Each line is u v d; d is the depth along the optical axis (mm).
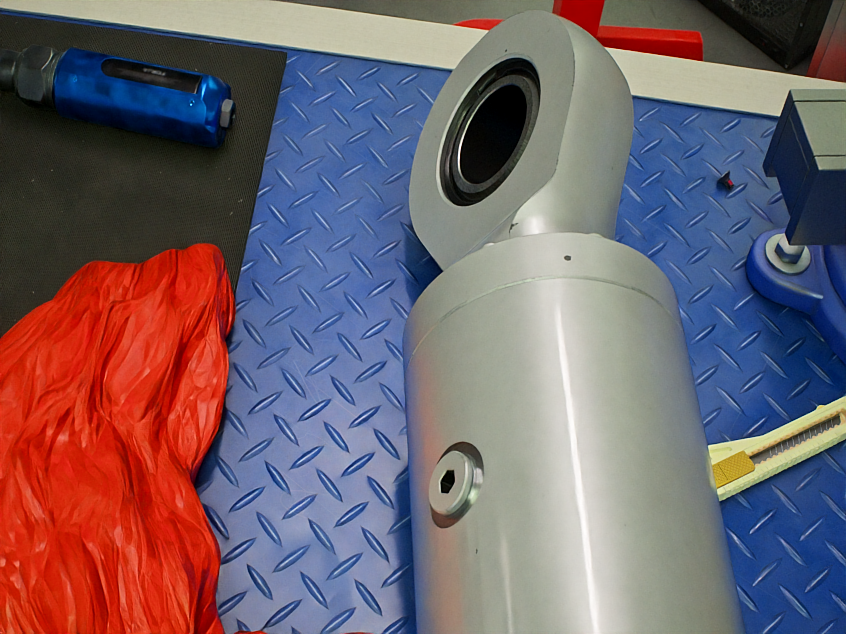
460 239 747
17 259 798
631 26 2406
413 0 2399
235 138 874
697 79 948
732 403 781
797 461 755
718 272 842
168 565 610
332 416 754
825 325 810
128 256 807
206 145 849
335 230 838
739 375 795
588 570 530
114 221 823
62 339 703
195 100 832
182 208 833
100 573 586
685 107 934
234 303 781
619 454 564
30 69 844
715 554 564
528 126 739
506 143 810
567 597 525
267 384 763
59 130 866
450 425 603
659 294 644
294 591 687
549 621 521
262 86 905
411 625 681
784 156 747
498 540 552
